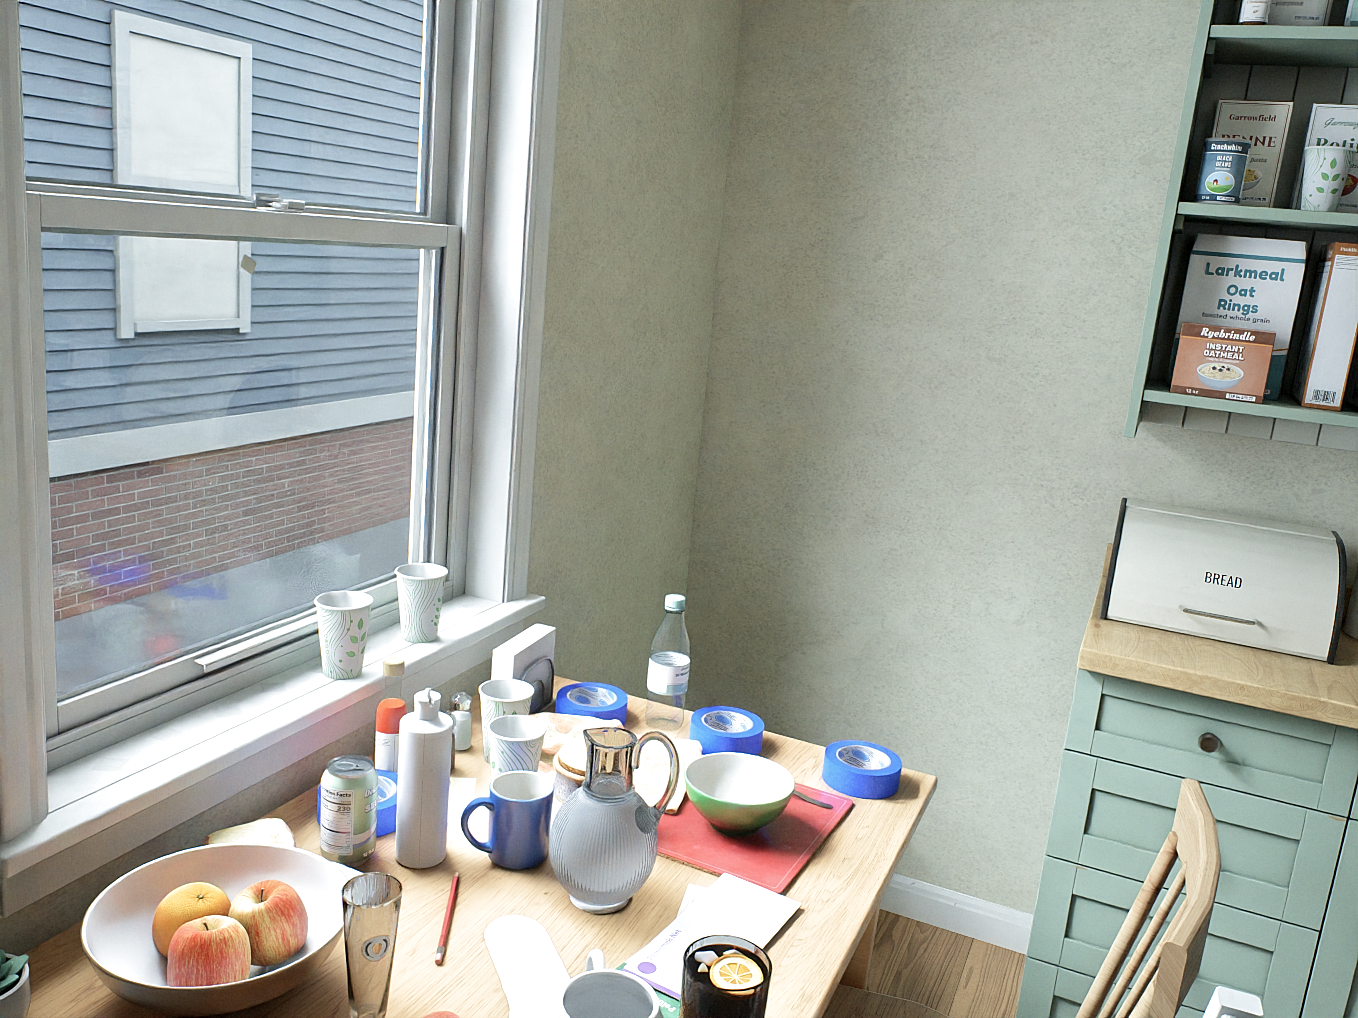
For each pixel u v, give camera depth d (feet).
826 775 5.551
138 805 4.109
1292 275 6.621
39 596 3.746
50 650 4.160
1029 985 6.815
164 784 4.209
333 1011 3.673
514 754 4.934
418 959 3.968
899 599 8.496
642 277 7.483
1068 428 7.804
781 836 4.980
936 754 8.584
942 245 7.937
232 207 4.738
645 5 6.881
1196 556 6.698
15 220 3.422
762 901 4.470
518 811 4.493
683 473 8.720
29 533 3.647
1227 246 6.738
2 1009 3.296
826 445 8.523
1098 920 6.602
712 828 4.994
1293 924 6.161
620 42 6.678
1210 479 7.497
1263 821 6.124
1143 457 7.641
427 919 4.197
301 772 5.150
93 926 3.602
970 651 8.344
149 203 4.222
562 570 7.155
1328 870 6.033
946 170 7.841
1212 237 6.765
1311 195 6.420
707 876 4.651
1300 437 7.206
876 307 8.196
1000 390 7.944
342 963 3.910
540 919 4.260
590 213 6.701
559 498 6.955
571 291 6.653
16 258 3.446
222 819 4.732
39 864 3.884
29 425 3.586
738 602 9.037
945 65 7.729
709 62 7.867
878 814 5.299
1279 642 6.445
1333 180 6.349
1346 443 7.109
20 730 3.731
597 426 7.257
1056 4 7.390
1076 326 7.672
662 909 4.395
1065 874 6.611
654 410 8.024
